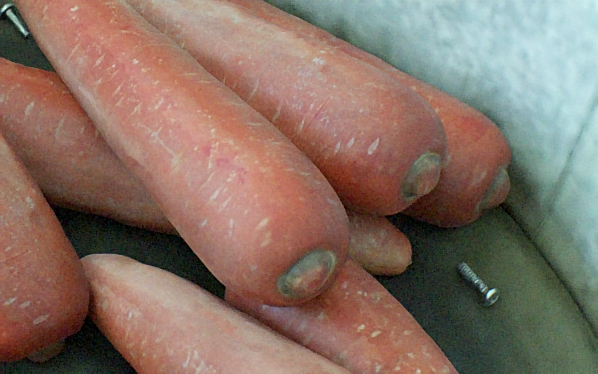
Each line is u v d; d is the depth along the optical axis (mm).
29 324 419
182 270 467
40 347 424
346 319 408
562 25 441
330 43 482
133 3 477
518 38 457
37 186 435
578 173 448
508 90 466
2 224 420
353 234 448
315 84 431
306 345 410
